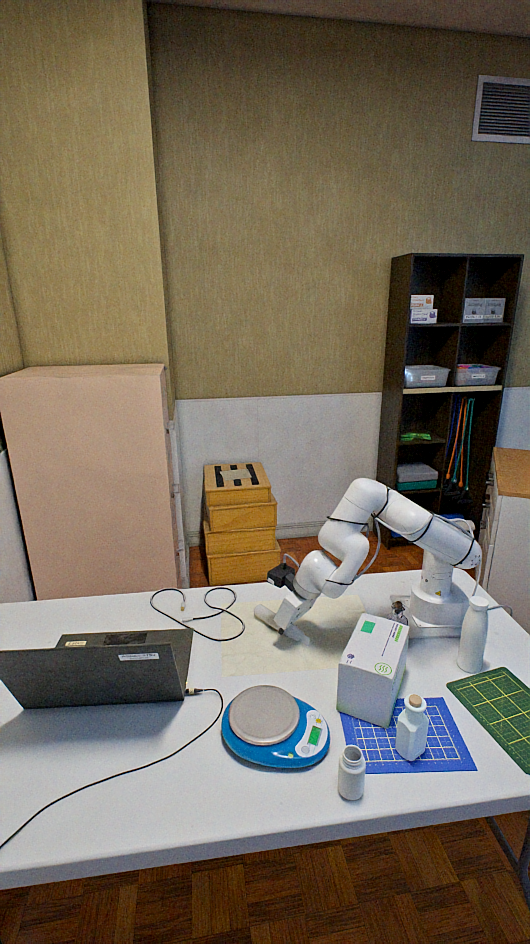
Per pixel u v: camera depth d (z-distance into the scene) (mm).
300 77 2507
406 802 828
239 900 1298
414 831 1467
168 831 785
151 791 851
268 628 1285
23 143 1930
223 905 1287
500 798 836
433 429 3154
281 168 2629
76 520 2003
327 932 1229
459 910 1271
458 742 939
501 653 1184
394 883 1333
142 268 2151
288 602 1149
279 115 2546
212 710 1023
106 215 2061
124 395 1872
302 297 2870
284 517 3318
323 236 2779
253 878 1348
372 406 3164
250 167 2602
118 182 2029
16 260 2058
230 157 2571
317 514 3355
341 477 3294
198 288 2755
